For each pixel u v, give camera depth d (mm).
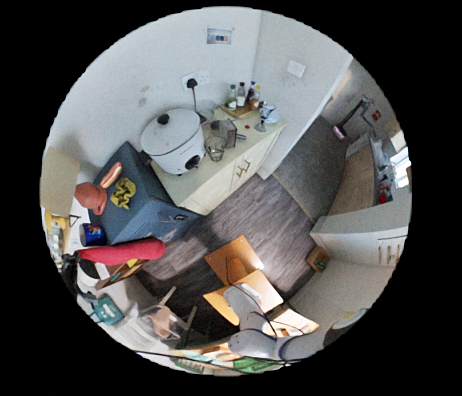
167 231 632
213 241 1193
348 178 1151
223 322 845
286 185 1377
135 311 468
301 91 354
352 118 1192
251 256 1139
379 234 230
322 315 337
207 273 1086
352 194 880
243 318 266
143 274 1013
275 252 1158
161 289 974
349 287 358
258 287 451
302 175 1424
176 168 399
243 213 1280
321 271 925
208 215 1269
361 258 433
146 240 421
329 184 1403
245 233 1222
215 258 1130
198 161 448
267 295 433
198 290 1013
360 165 922
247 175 1116
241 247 1168
